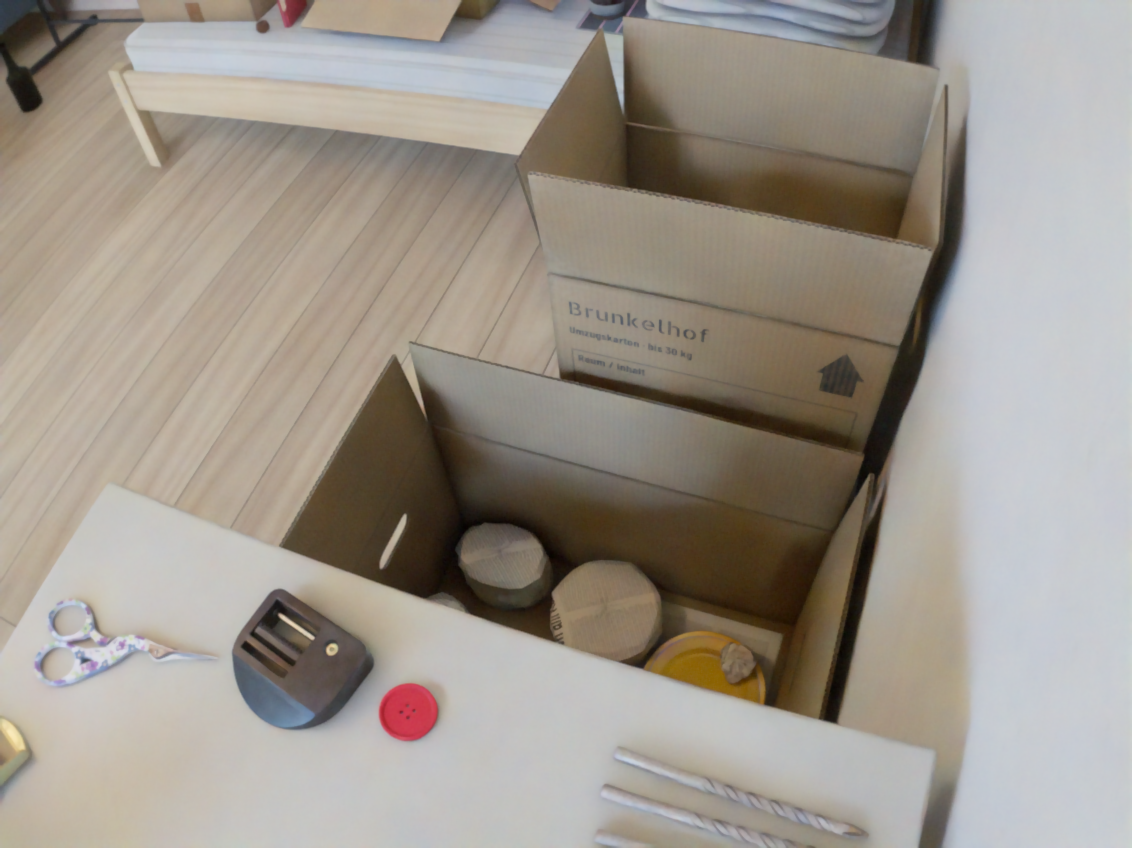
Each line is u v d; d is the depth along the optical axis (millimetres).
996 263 601
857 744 364
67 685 406
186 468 1663
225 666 410
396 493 1210
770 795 354
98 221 2188
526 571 1351
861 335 883
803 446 1005
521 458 1246
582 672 397
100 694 403
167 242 2095
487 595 1398
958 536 527
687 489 1153
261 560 446
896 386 1149
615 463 1168
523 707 389
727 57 1018
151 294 1982
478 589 1397
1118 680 225
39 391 1827
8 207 2297
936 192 828
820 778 356
